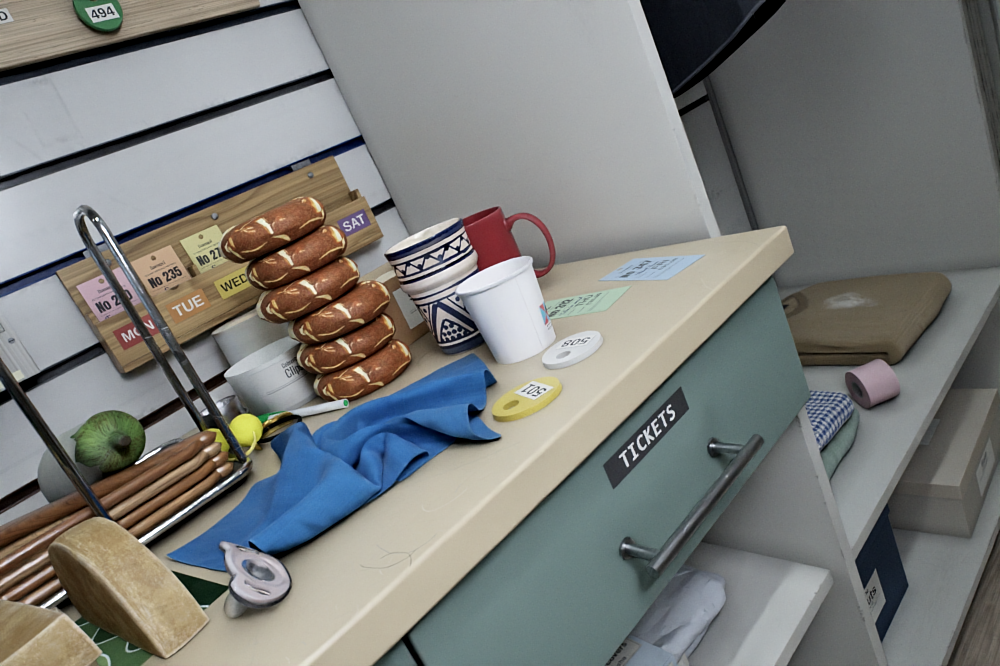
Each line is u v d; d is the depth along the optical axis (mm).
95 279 768
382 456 472
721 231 1577
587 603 441
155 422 812
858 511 911
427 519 385
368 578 354
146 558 375
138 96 816
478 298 545
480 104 805
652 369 474
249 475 584
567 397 458
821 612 767
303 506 409
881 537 1115
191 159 851
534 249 867
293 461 468
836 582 729
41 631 310
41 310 745
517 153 804
